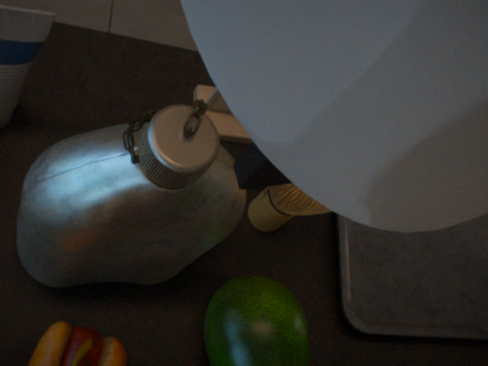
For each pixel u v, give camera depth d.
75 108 0.559
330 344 0.565
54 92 0.558
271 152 0.091
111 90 0.575
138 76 0.587
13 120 0.539
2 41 0.444
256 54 0.081
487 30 0.058
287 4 0.073
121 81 0.581
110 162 0.379
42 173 0.399
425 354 0.591
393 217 0.087
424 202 0.082
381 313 0.585
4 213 0.513
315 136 0.081
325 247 0.593
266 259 0.571
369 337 0.579
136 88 0.583
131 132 0.377
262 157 0.113
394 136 0.074
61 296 0.508
